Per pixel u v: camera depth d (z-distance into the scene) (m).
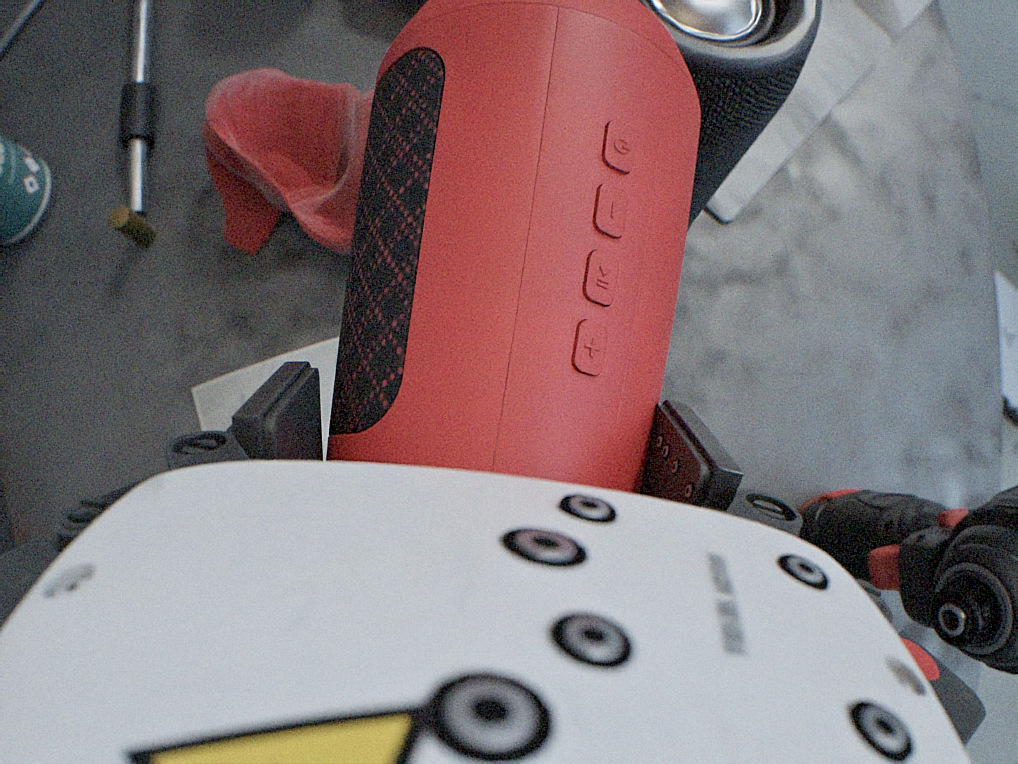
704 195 0.153
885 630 0.051
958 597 0.137
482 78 0.068
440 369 0.095
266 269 0.273
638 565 0.050
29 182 0.232
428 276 0.089
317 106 0.184
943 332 0.218
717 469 0.085
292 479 0.062
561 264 0.083
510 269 0.084
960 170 0.168
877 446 0.259
